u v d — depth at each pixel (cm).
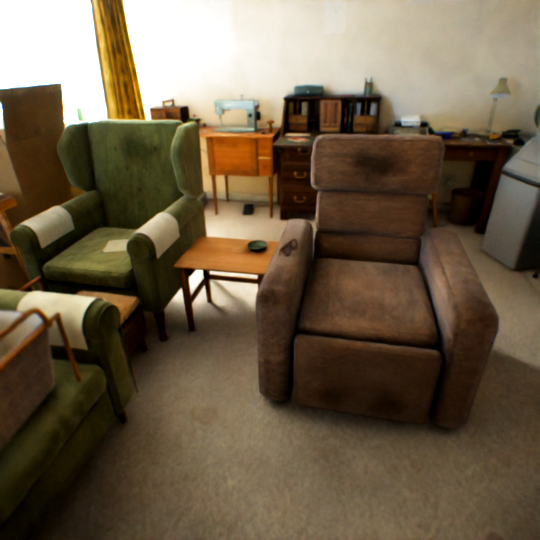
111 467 144.2
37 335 102.7
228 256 199.9
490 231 280.5
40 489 111.1
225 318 224.7
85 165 231.9
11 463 99.2
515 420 158.2
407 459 144.2
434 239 176.6
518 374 180.6
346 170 178.7
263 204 395.9
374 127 324.9
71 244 217.8
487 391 172.0
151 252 178.6
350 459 144.7
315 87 319.7
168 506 131.2
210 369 188.2
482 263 275.5
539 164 240.0
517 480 136.2
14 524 102.8
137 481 139.2
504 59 301.0
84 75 393.1
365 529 123.3
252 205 378.2
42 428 108.6
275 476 139.6
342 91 336.7
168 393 175.4
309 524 125.1
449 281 144.8
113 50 346.1
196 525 125.6
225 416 163.4
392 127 317.0
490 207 308.7
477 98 317.3
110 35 340.0
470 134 323.6
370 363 138.5
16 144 197.8
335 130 332.0
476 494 132.2
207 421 161.4
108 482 139.1
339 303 154.8
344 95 319.8
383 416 149.4
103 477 140.8
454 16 295.1
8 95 185.0
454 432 153.9
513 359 189.4
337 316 147.9
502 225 268.4
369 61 321.5
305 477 139.0
